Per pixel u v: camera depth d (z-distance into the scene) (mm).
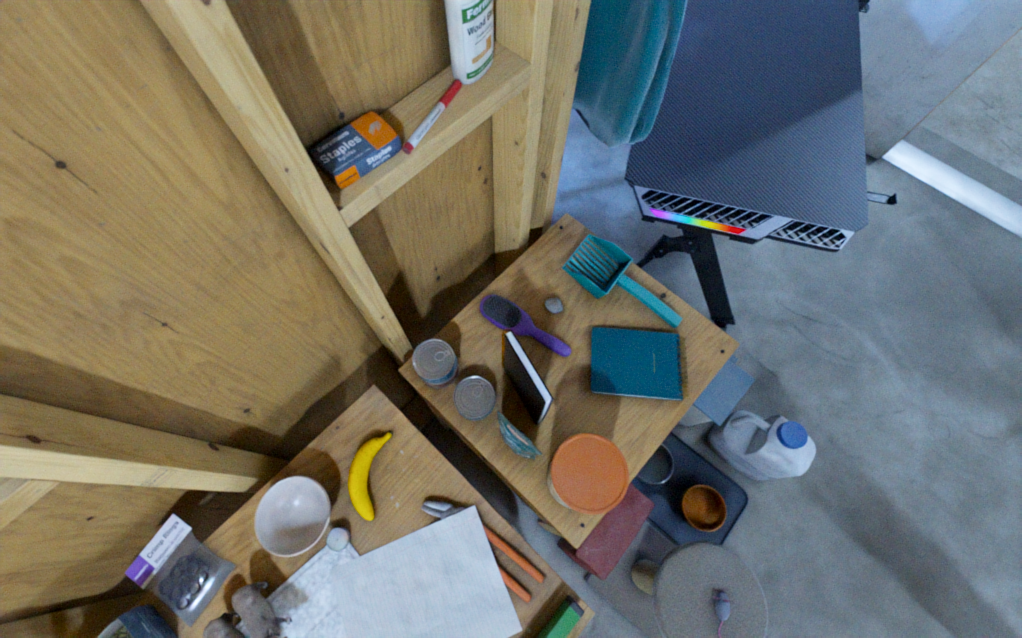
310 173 513
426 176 834
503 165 952
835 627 1430
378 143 597
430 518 854
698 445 1641
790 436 1331
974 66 1681
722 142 1208
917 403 1698
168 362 663
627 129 848
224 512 1119
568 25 715
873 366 1753
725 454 1570
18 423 491
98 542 820
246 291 686
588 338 1033
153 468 650
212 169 521
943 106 2262
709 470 1605
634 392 972
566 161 2134
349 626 784
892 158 2132
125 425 667
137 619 748
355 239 800
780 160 1185
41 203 420
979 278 1897
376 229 826
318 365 991
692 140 1211
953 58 1700
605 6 750
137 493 811
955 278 1897
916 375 1739
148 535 929
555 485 753
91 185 441
